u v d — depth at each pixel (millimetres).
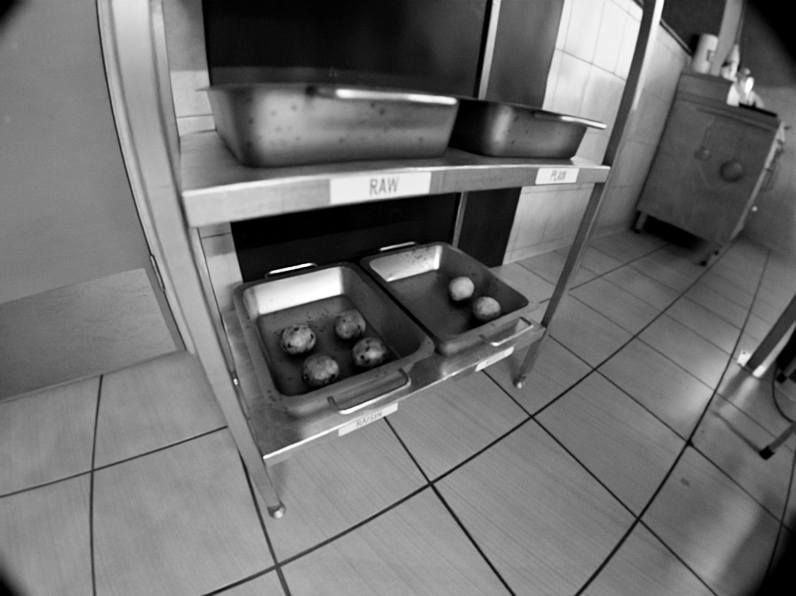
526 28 769
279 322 617
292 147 247
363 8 565
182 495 501
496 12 554
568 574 429
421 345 499
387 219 894
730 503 492
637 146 1464
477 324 653
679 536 456
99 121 453
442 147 322
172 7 417
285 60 557
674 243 1823
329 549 461
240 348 552
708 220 1468
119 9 122
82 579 348
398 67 673
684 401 740
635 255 1562
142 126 161
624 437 653
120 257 591
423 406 715
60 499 441
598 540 472
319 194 248
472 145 380
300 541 466
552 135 394
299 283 654
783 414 671
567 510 522
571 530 491
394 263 762
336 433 446
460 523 508
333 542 470
